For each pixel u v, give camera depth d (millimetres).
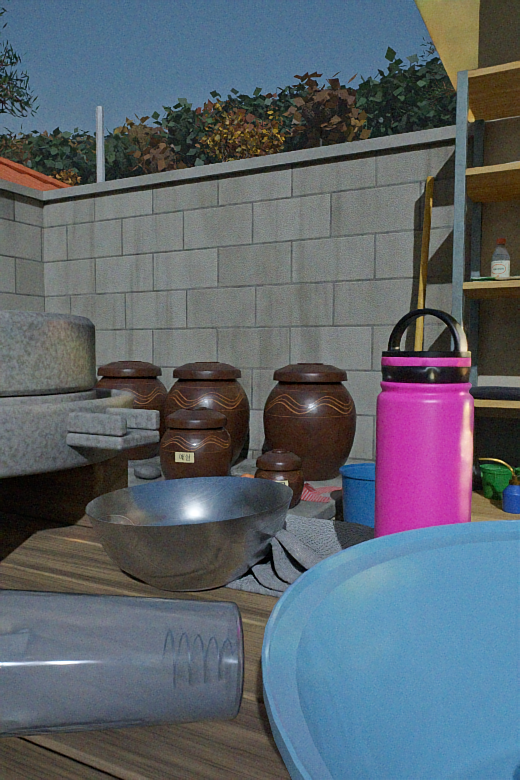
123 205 3305
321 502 2129
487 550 378
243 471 2676
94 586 606
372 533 696
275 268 2909
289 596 275
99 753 351
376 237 2677
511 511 2141
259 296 2956
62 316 711
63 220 3509
